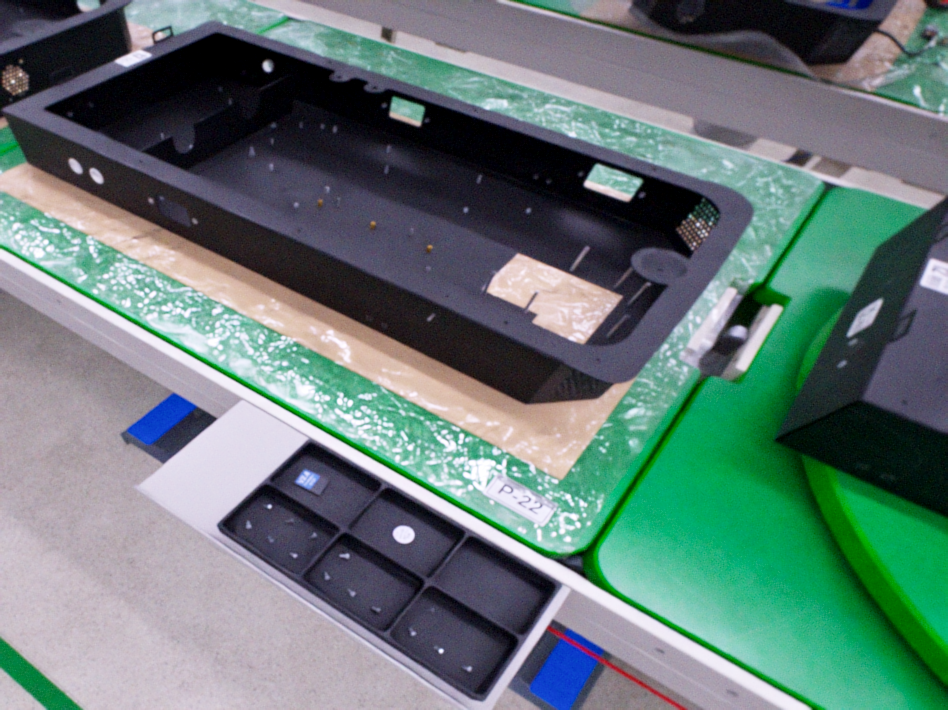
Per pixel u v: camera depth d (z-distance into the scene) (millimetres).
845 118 1066
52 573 1299
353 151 895
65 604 1261
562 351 546
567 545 542
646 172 712
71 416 1538
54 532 1354
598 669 1141
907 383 482
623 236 787
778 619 505
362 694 1166
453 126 846
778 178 876
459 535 549
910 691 473
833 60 1065
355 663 1199
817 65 1073
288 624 1243
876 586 497
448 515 566
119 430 1514
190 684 1173
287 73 943
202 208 687
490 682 466
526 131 761
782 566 532
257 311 702
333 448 606
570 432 609
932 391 595
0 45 885
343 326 690
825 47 1038
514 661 493
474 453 597
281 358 665
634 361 540
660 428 617
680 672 537
